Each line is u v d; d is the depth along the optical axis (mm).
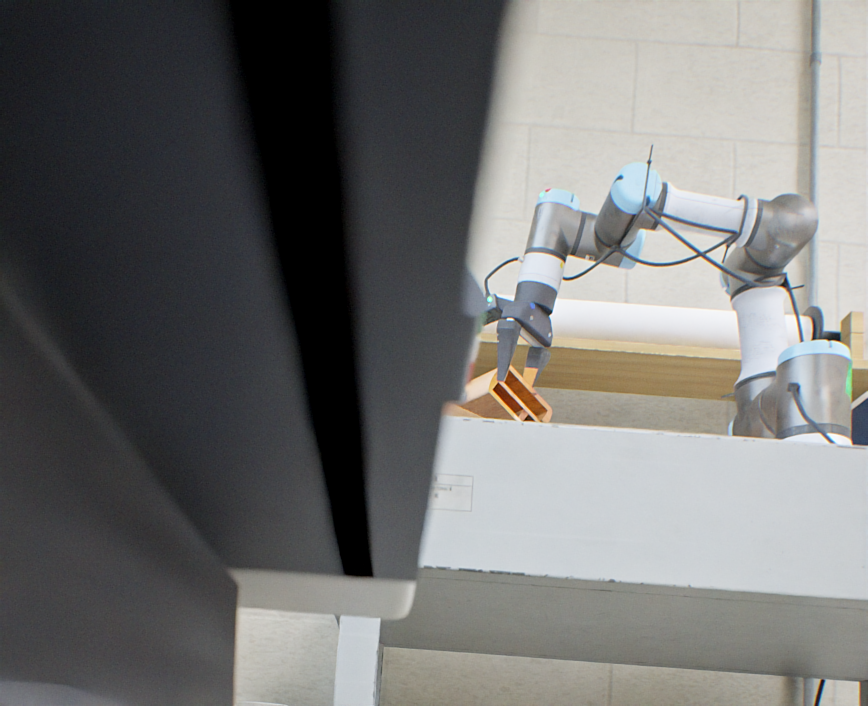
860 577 973
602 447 992
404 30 128
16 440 219
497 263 1876
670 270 1875
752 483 987
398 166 157
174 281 202
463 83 137
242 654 1763
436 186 162
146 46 134
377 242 181
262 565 500
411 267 189
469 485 985
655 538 978
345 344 226
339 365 238
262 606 639
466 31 127
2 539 212
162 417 286
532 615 1216
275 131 151
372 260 187
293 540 436
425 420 272
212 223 178
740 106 1926
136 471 322
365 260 187
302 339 225
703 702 1754
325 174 161
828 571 974
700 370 1690
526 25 1950
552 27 1950
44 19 131
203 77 140
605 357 1667
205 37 132
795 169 1907
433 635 1471
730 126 1920
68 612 257
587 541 977
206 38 132
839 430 1210
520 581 1005
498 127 146
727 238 1291
